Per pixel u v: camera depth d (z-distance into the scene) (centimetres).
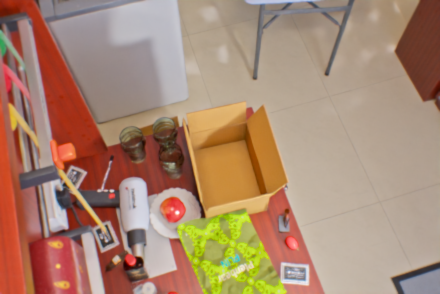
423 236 230.6
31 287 46.7
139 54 213.8
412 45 257.6
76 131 137.2
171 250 138.9
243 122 143.5
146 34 203.9
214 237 140.5
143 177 148.8
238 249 139.1
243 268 136.7
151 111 260.0
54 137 136.4
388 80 268.5
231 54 276.2
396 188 241.0
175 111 260.0
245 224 142.2
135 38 204.0
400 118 258.1
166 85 240.8
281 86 266.9
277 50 277.4
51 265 86.1
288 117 258.4
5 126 52.6
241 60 274.4
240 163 150.4
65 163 150.9
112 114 248.6
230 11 289.8
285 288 134.5
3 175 49.9
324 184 241.9
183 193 144.4
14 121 77.4
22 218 49.7
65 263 87.5
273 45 278.9
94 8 182.8
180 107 261.1
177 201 137.5
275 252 138.8
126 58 213.5
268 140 134.3
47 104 122.4
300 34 282.3
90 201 139.4
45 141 81.0
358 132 254.5
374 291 219.7
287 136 253.5
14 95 84.9
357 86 266.8
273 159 132.1
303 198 238.7
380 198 238.7
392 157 248.3
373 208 236.5
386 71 271.1
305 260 137.8
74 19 184.5
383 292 219.5
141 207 137.0
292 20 286.8
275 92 265.2
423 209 236.3
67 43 194.5
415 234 231.0
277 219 143.0
